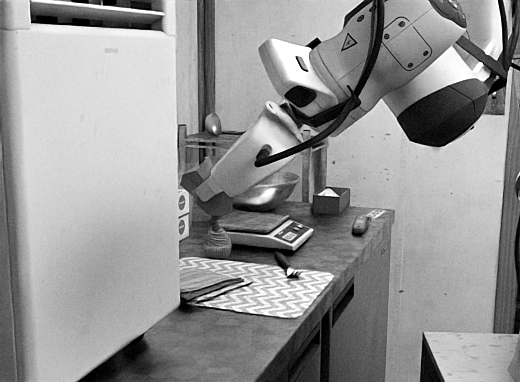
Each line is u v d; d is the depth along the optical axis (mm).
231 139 2300
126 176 957
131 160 966
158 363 1051
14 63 733
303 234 1717
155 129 1024
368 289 1810
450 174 2274
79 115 844
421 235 2344
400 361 2451
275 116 722
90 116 866
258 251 1641
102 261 916
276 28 2393
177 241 1119
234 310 1262
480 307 2317
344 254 1619
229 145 2534
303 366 1264
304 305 1287
